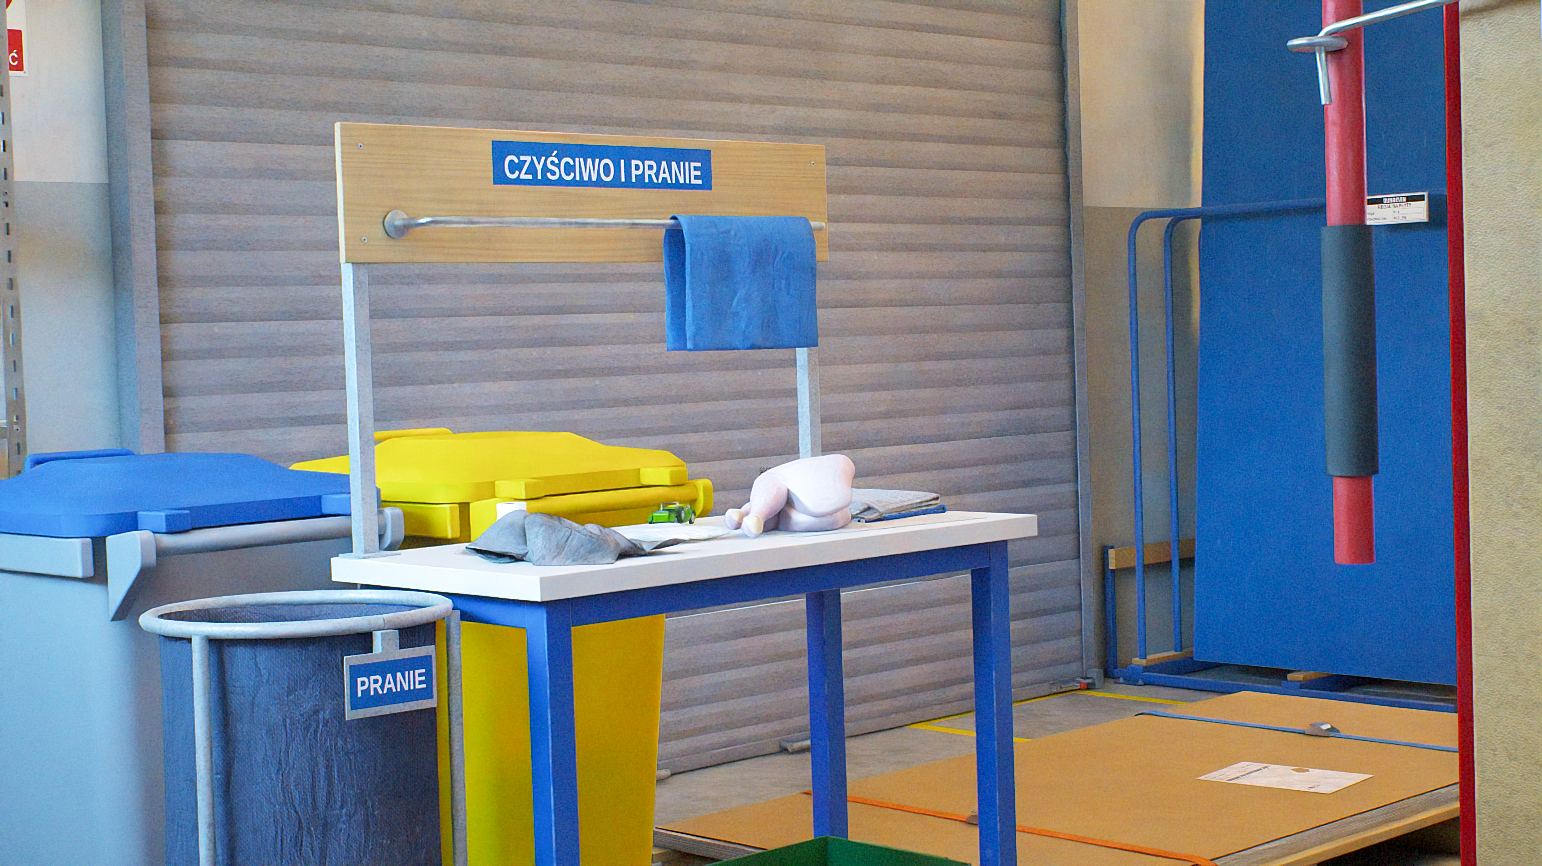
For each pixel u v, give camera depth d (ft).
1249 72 21.920
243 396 15.846
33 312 14.945
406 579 9.207
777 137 19.482
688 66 18.767
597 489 11.311
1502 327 3.914
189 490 9.814
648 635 11.642
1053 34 22.065
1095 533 22.731
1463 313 4.134
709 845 13.941
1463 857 4.150
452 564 9.134
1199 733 16.936
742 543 9.626
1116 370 22.946
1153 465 23.386
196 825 8.374
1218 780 15.175
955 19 21.075
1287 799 14.525
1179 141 23.653
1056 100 22.079
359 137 9.513
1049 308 21.928
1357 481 4.148
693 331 10.411
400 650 8.287
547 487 11.092
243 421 15.832
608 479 11.359
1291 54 21.577
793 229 10.872
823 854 11.330
